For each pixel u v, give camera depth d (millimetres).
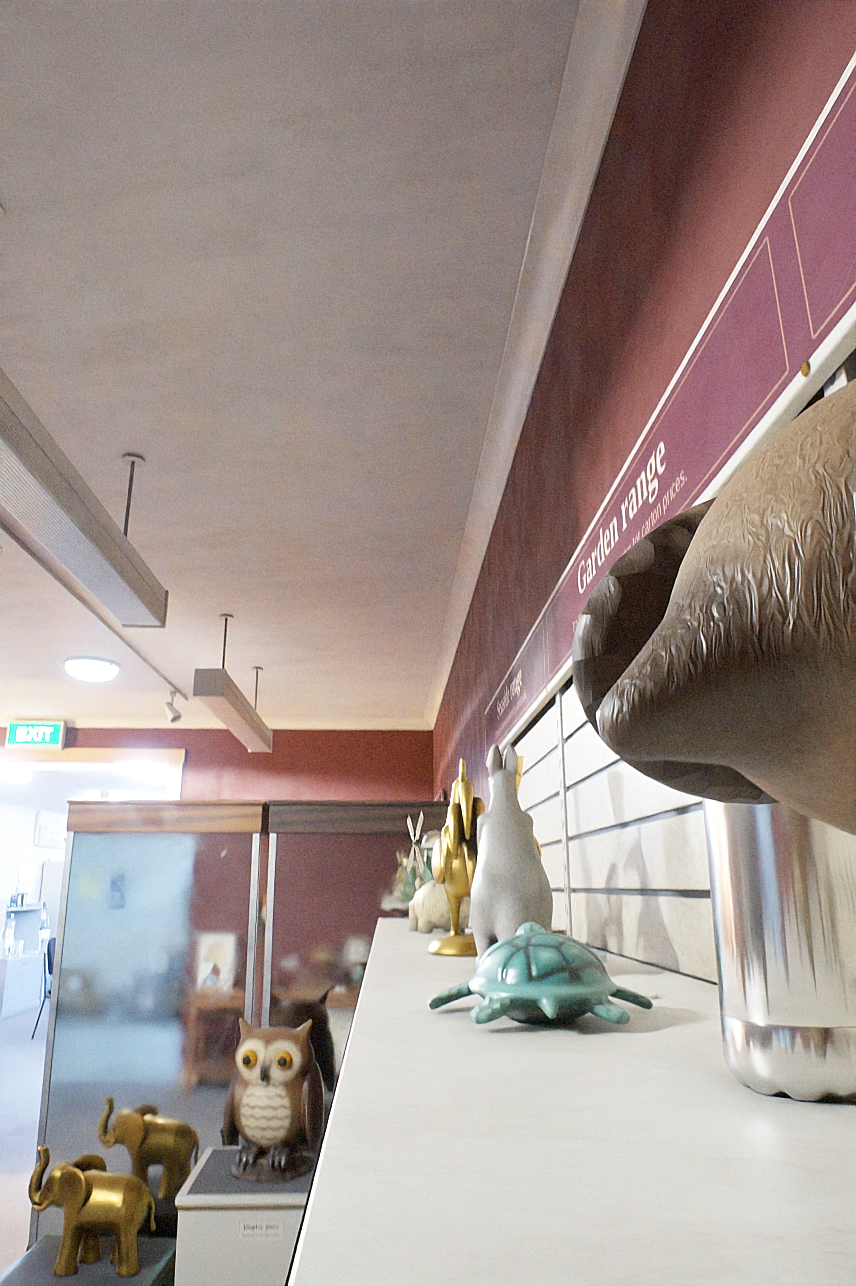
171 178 1269
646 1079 362
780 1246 191
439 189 1295
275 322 1607
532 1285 174
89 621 3432
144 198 1307
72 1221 2271
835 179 485
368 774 5381
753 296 600
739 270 624
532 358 1661
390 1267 183
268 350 1692
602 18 1014
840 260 481
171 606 3251
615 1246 193
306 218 1352
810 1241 193
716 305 671
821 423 103
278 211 1337
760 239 588
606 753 1083
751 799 134
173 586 3033
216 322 1605
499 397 1847
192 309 1567
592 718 128
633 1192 227
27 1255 2361
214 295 1530
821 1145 265
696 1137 277
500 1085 354
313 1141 2347
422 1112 312
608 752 1073
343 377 1785
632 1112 309
